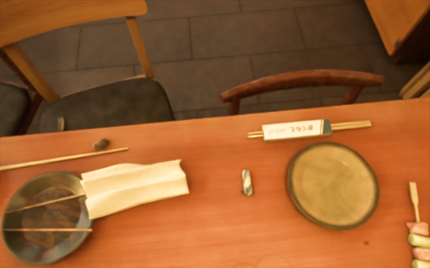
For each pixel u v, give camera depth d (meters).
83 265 0.498
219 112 1.458
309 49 1.615
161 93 0.984
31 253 0.493
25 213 0.527
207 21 1.713
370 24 1.684
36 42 1.666
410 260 0.493
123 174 0.515
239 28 1.687
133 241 0.513
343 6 1.747
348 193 0.533
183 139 0.593
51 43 1.661
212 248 0.506
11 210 0.516
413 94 1.344
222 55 1.607
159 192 0.531
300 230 0.516
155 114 0.948
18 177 0.565
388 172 0.558
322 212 0.518
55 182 0.546
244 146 0.585
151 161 0.574
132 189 0.516
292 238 0.511
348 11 1.729
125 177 0.519
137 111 0.953
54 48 1.646
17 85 1.073
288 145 0.584
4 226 0.507
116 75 1.562
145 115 0.947
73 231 0.512
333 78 0.719
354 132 0.594
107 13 0.810
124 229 0.521
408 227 0.510
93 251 0.507
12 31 0.769
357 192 0.533
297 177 0.542
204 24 1.704
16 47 0.831
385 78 1.527
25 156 0.583
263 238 0.512
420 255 0.482
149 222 0.526
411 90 1.365
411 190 0.532
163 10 1.755
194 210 0.534
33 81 0.923
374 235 0.511
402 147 0.579
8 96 0.998
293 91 1.503
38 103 1.079
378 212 0.527
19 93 1.005
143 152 0.583
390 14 1.445
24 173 0.568
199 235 0.515
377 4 1.538
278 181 0.554
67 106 0.966
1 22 0.742
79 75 1.565
